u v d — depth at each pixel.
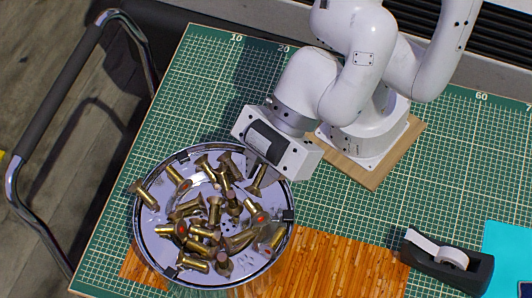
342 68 1.079
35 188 2.349
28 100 2.519
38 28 2.676
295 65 1.077
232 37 1.580
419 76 1.154
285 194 1.287
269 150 1.092
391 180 1.398
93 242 1.358
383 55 1.029
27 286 2.185
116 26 2.664
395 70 1.180
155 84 1.696
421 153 1.424
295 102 1.079
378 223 1.356
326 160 1.416
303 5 1.719
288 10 1.749
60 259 1.478
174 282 1.225
